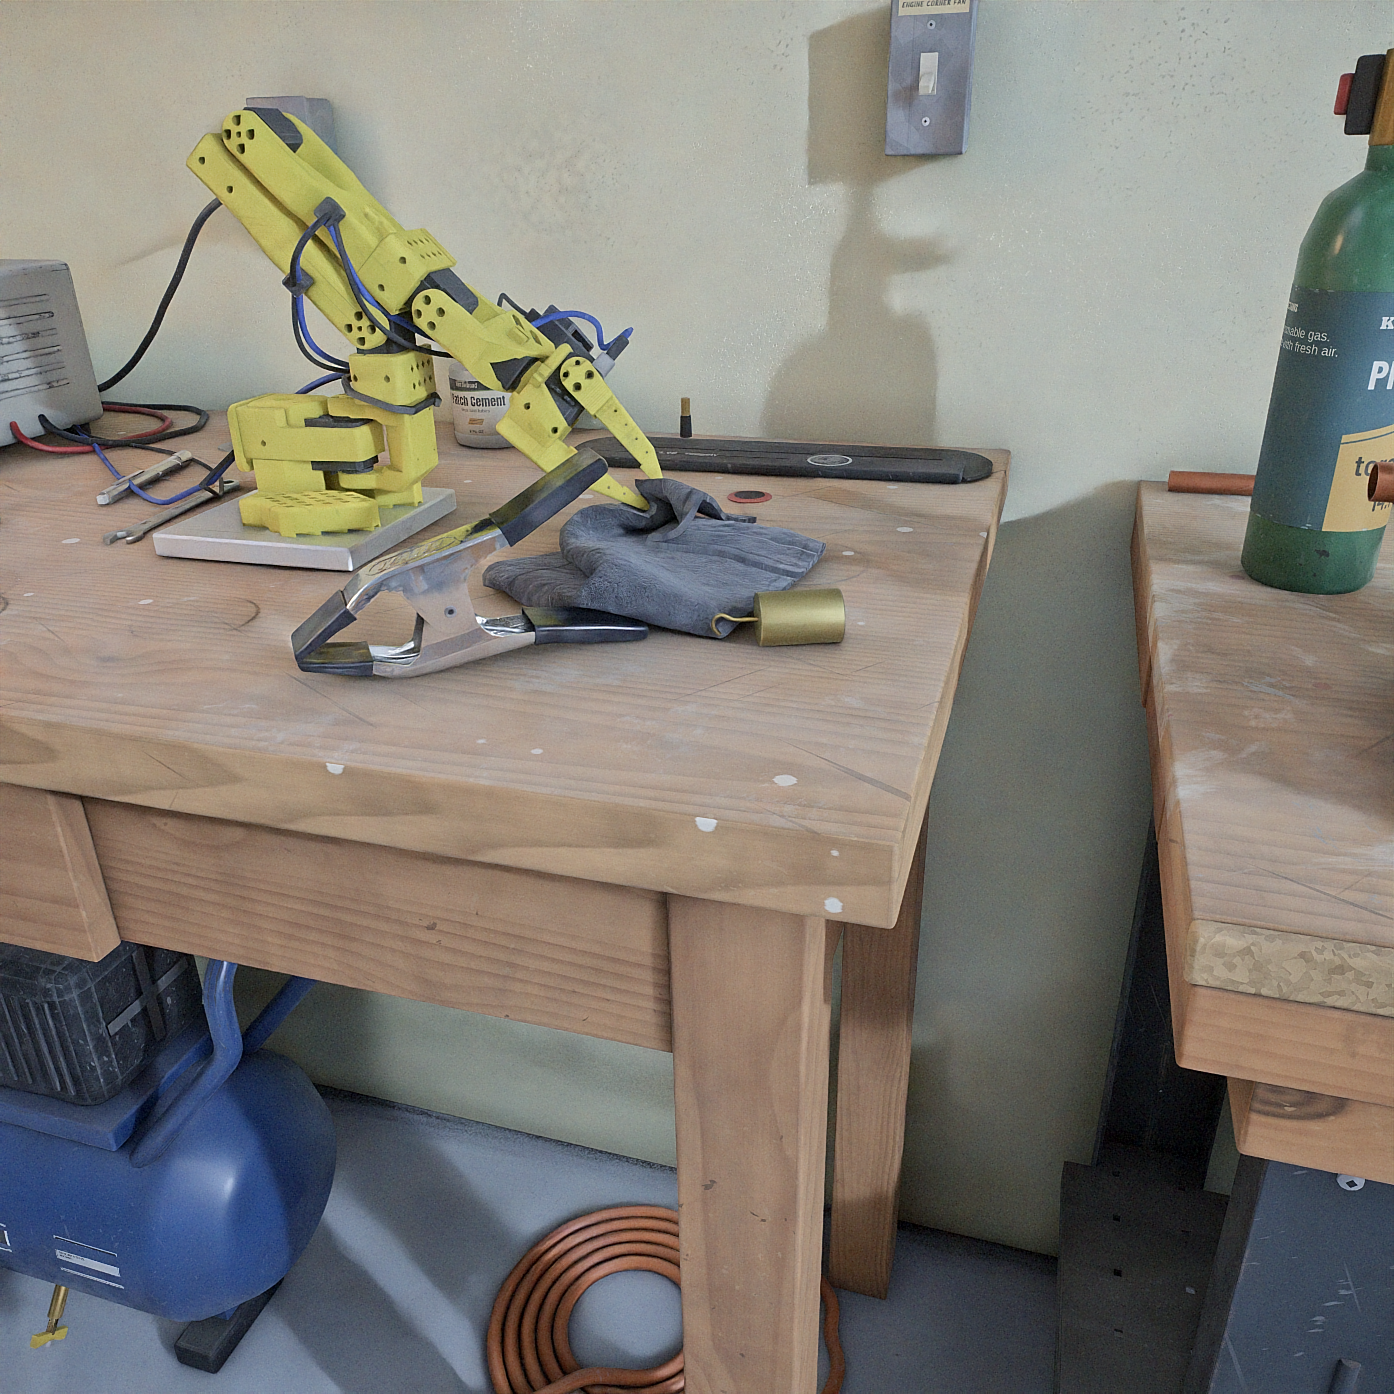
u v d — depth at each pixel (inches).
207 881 23.61
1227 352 34.47
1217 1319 20.75
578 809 17.72
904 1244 51.89
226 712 20.64
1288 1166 18.36
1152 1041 44.35
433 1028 57.09
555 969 21.73
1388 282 24.03
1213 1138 43.51
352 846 21.98
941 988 47.03
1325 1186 18.31
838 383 38.26
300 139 26.42
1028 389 36.57
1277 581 27.33
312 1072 61.33
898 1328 48.21
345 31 38.33
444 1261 51.56
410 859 21.67
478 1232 52.91
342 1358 47.49
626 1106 55.30
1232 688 22.57
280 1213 43.21
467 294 26.93
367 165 39.99
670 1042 21.62
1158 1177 45.19
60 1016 38.73
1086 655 39.55
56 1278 42.53
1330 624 25.43
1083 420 36.46
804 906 17.20
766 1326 23.76
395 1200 54.62
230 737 19.75
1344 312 24.57
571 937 21.27
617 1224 52.50
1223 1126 45.72
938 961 46.53
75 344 40.34
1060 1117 47.92
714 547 26.36
